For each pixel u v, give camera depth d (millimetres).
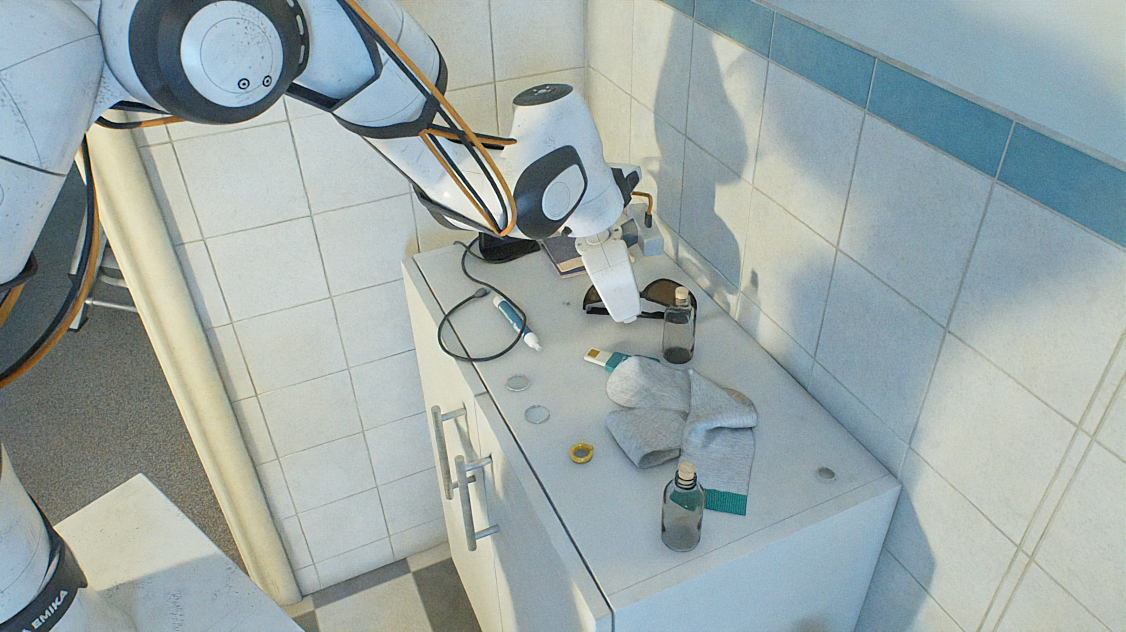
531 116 878
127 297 2505
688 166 1087
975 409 734
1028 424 684
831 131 811
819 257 883
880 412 858
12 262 538
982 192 664
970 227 685
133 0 527
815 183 856
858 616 996
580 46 1263
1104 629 668
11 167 508
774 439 907
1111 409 609
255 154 1134
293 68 576
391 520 1649
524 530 909
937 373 766
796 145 868
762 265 988
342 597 1657
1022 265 648
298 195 1194
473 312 1101
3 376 622
